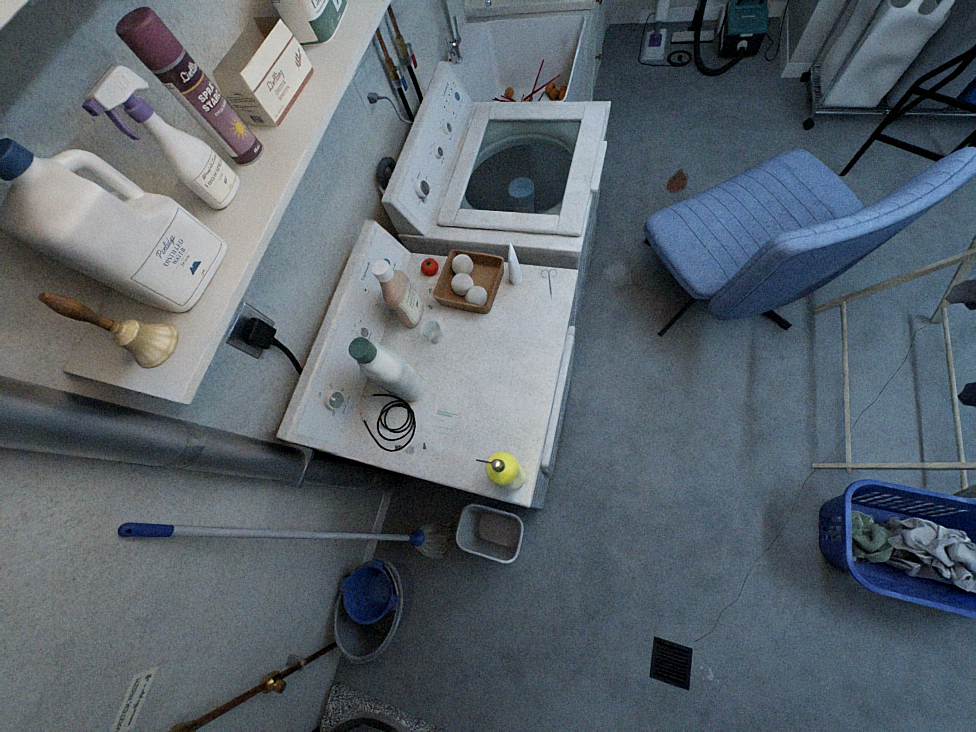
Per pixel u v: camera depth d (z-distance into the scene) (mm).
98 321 550
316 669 1617
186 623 983
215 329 627
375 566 1631
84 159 520
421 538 1697
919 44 1812
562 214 1275
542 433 1066
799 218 1567
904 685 1394
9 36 539
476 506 1656
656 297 2107
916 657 1414
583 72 1994
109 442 661
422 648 1744
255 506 1143
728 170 2295
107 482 759
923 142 2115
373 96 1287
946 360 1730
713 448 1795
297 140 755
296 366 1124
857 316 1870
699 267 1571
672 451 1825
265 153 760
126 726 873
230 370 985
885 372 1762
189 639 1000
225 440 895
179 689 994
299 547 1373
